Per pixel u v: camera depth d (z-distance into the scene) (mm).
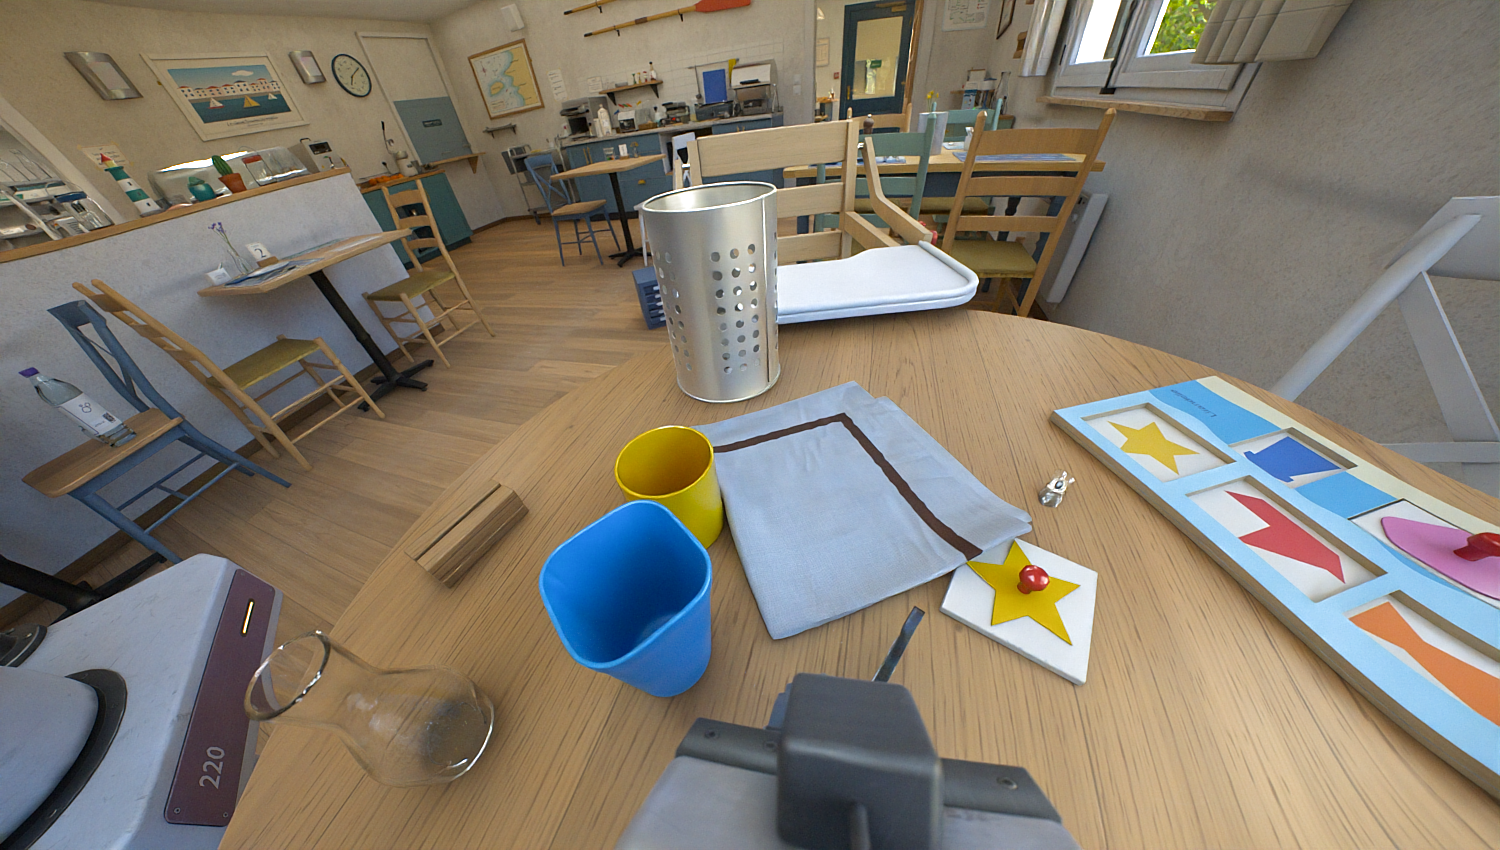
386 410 1933
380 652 236
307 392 1978
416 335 2501
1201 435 278
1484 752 128
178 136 2718
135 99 2468
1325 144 618
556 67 4319
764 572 239
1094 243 1431
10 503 1121
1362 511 211
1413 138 501
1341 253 587
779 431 347
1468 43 466
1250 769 144
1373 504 213
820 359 437
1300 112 664
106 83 2297
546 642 232
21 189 4028
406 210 4522
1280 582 190
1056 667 185
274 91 3210
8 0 2005
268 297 1758
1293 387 455
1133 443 289
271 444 1831
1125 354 384
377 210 3892
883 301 457
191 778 239
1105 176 1382
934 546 241
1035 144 1001
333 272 2004
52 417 1186
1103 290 1349
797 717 80
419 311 2494
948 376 388
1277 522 222
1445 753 133
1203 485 245
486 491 298
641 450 268
